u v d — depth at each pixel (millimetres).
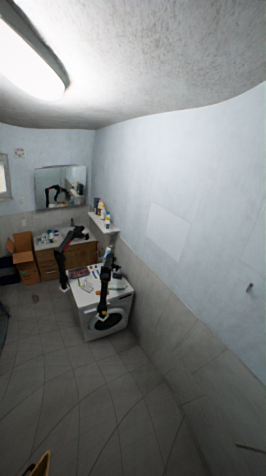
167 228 1131
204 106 644
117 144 1559
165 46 385
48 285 2475
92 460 994
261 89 472
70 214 2593
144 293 1538
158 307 1361
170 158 979
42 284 2460
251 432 714
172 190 1026
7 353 1376
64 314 2054
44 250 2216
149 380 1374
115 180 1721
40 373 1278
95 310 1421
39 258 2226
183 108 739
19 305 1948
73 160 2174
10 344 1448
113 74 503
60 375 1293
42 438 1035
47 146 1845
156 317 1411
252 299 619
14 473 978
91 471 975
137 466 999
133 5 338
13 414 1101
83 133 2015
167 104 729
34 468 886
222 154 655
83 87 615
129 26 364
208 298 883
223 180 695
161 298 1304
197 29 354
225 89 498
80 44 425
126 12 347
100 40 402
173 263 1131
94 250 2712
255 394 646
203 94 543
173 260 1126
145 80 514
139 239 1480
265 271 558
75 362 1450
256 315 597
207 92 526
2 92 811
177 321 1154
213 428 925
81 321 1452
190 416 1121
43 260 2280
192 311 1008
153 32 365
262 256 569
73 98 743
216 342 814
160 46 387
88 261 2759
